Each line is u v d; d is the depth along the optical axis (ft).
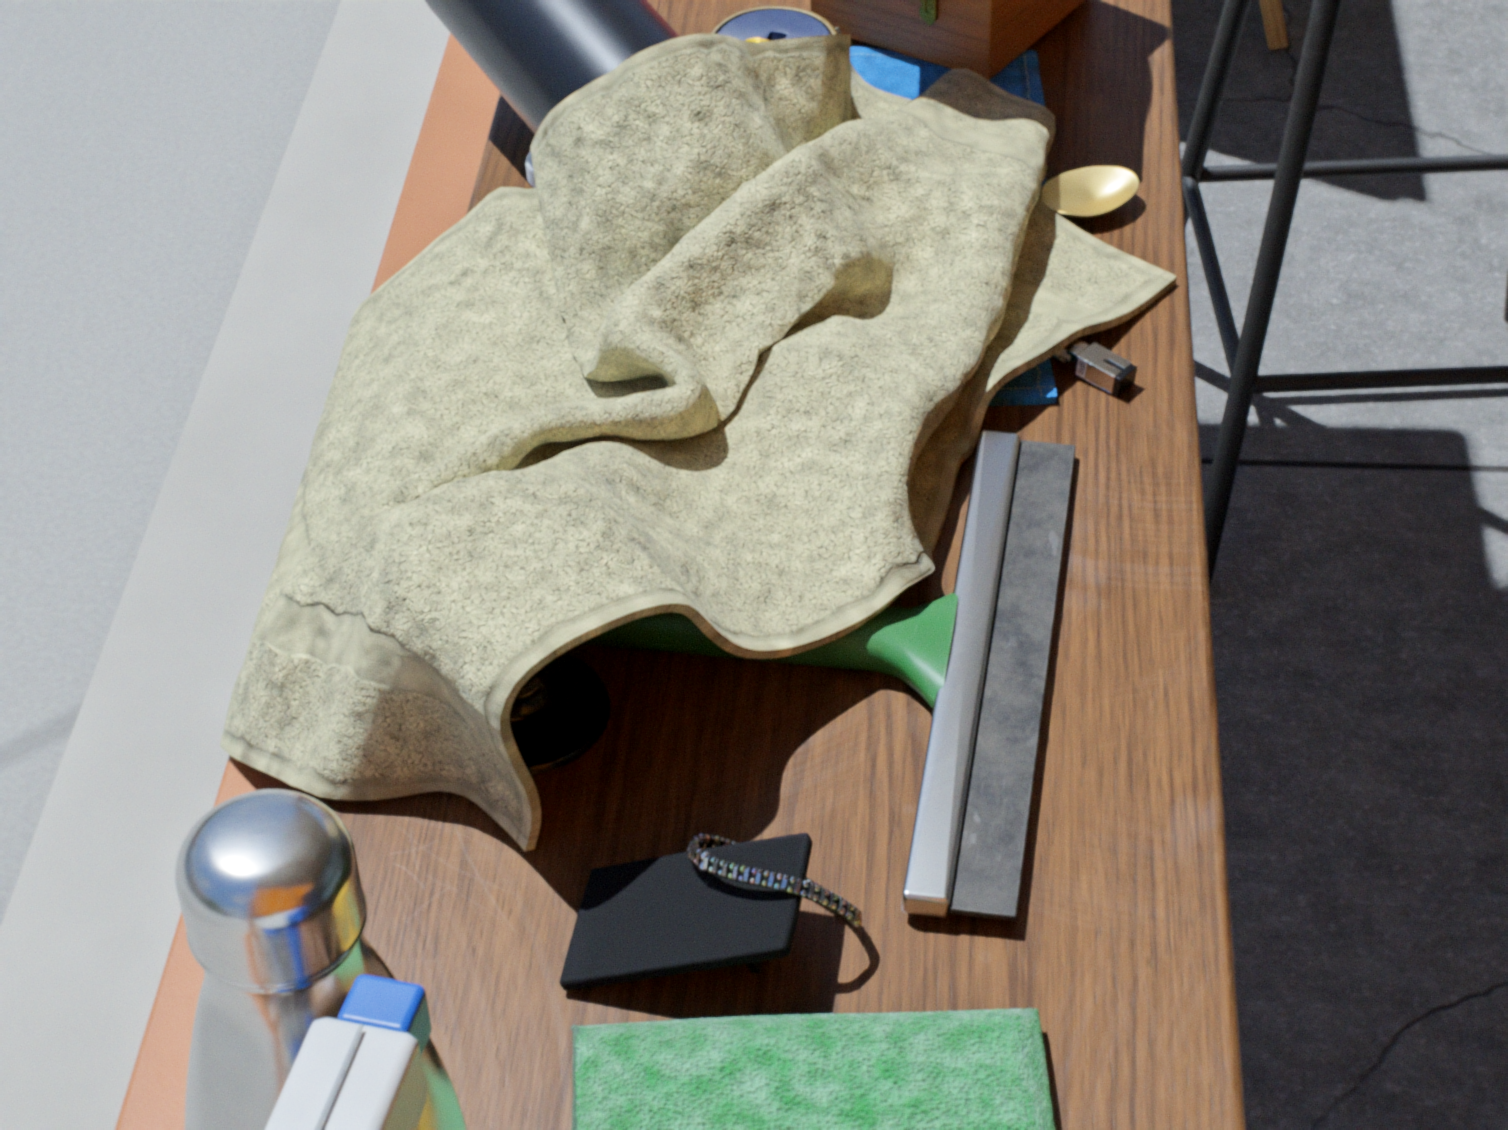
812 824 3.135
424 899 3.071
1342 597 7.940
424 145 4.421
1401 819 7.291
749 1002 2.946
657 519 3.320
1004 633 3.324
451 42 4.655
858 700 3.282
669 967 2.905
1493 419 8.519
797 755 3.218
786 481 3.462
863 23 4.347
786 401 3.536
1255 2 10.415
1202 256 8.022
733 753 3.224
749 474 3.485
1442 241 9.227
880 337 3.596
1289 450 8.441
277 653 3.266
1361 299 9.001
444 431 3.666
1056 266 3.878
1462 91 9.907
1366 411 8.569
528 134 4.226
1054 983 2.951
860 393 3.503
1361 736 7.523
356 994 1.930
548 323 3.805
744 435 3.534
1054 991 2.943
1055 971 2.963
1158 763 3.188
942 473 3.561
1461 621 7.849
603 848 3.119
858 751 3.219
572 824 3.148
